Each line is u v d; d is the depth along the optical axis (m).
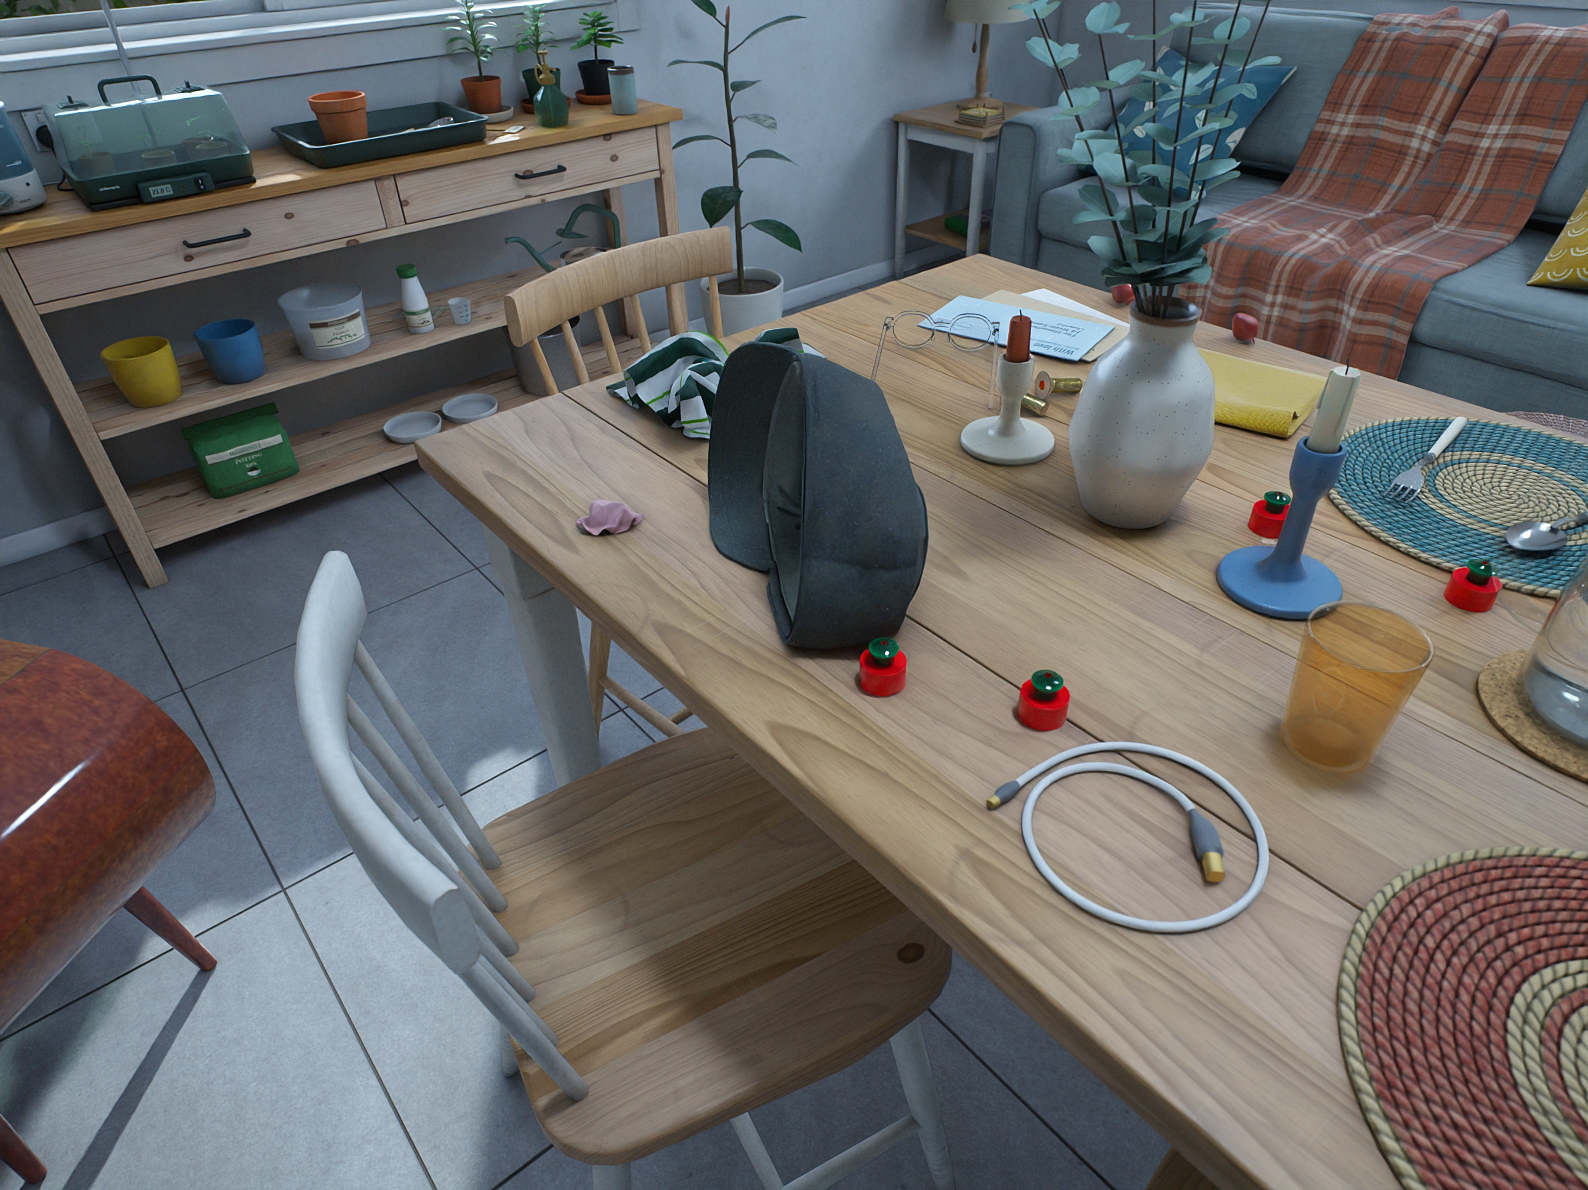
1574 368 2.110
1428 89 2.553
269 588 2.146
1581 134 2.350
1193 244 0.778
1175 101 2.874
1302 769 0.659
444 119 2.198
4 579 2.197
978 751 0.679
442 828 0.862
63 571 2.217
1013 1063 1.269
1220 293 2.611
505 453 1.037
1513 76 2.422
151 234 1.873
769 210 3.173
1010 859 0.606
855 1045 0.827
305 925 1.459
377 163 2.064
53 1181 1.181
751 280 3.035
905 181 3.392
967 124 3.121
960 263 1.480
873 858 0.624
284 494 2.269
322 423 2.565
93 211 1.820
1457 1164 0.455
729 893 0.949
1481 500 0.911
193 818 1.189
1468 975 0.531
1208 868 0.584
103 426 1.986
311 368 2.192
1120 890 0.586
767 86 2.967
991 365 1.185
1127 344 0.825
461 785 1.674
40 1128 1.232
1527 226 2.636
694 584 0.842
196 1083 1.273
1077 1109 1.221
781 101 3.021
